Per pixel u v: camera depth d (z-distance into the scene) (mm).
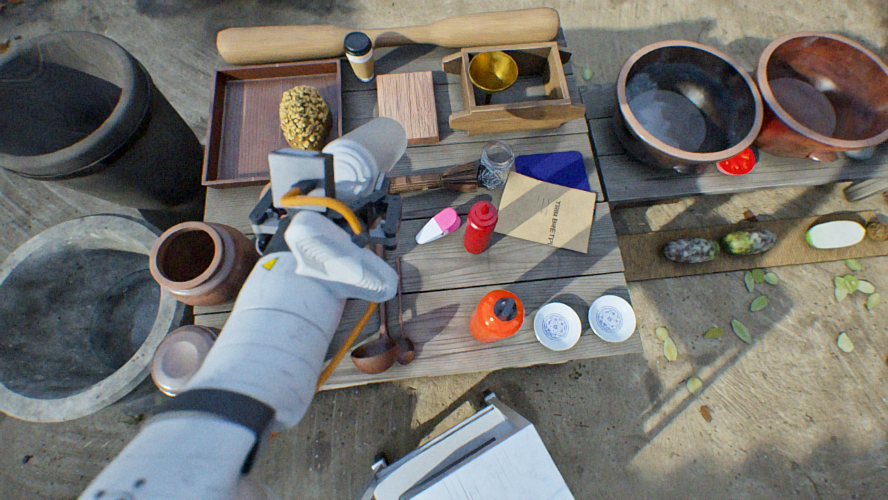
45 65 877
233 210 816
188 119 1582
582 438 1232
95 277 953
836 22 1795
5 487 1167
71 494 1164
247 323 227
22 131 864
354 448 1214
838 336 1344
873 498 1190
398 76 901
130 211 1452
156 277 596
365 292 269
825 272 1415
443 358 728
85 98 959
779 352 1324
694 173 1052
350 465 1199
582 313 758
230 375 200
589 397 1270
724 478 1202
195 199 1136
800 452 1228
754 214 1484
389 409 1250
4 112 842
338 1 1793
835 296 1388
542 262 790
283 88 903
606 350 737
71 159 767
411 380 1279
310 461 1200
